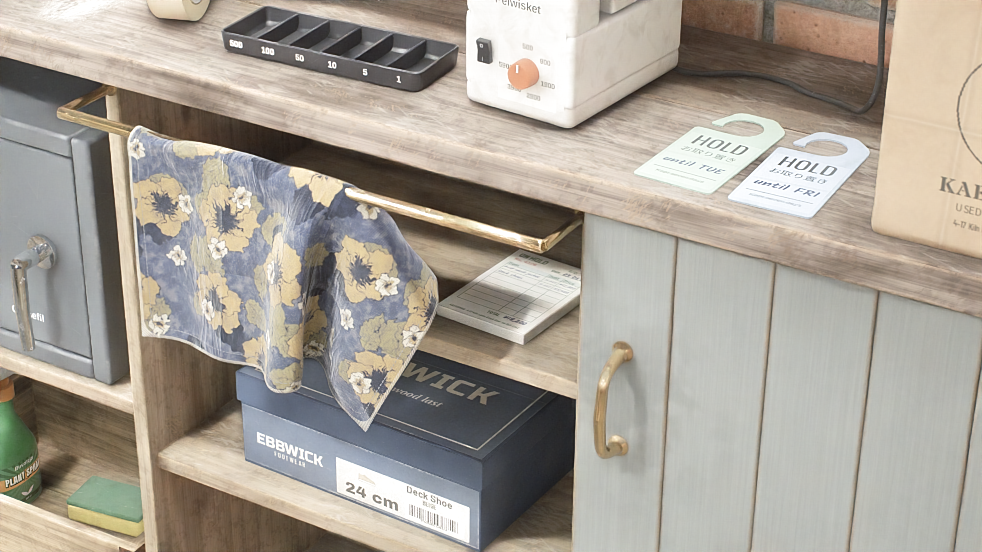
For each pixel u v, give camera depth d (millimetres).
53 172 2138
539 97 1777
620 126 1799
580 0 1722
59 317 2231
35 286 2230
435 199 2209
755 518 1781
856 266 1603
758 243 1642
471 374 2157
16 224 2204
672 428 1787
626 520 1861
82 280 2186
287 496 2152
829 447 1707
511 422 2073
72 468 2715
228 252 1886
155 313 1980
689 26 2022
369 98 1849
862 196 1676
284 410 2139
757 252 1647
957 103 1533
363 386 1858
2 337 2294
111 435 2685
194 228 1911
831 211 1651
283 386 1870
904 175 1582
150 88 1930
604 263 1751
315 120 1837
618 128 1795
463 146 1761
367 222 1797
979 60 1510
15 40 1999
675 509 1824
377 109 1827
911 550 1707
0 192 2196
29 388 2720
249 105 1872
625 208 1697
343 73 1888
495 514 2071
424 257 2086
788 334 1682
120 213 2075
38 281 2224
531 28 1754
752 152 1748
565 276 2027
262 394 2148
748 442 1750
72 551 2407
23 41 1994
